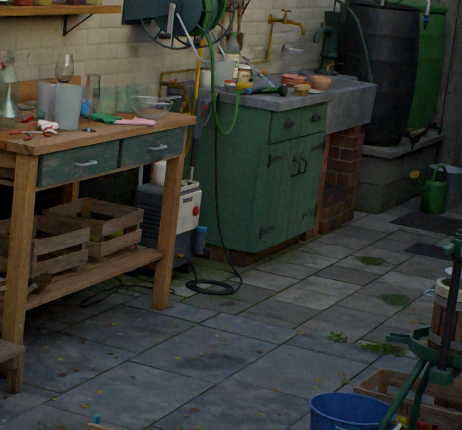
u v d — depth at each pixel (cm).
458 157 984.1
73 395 498.1
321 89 754.0
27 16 578.8
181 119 590.8
